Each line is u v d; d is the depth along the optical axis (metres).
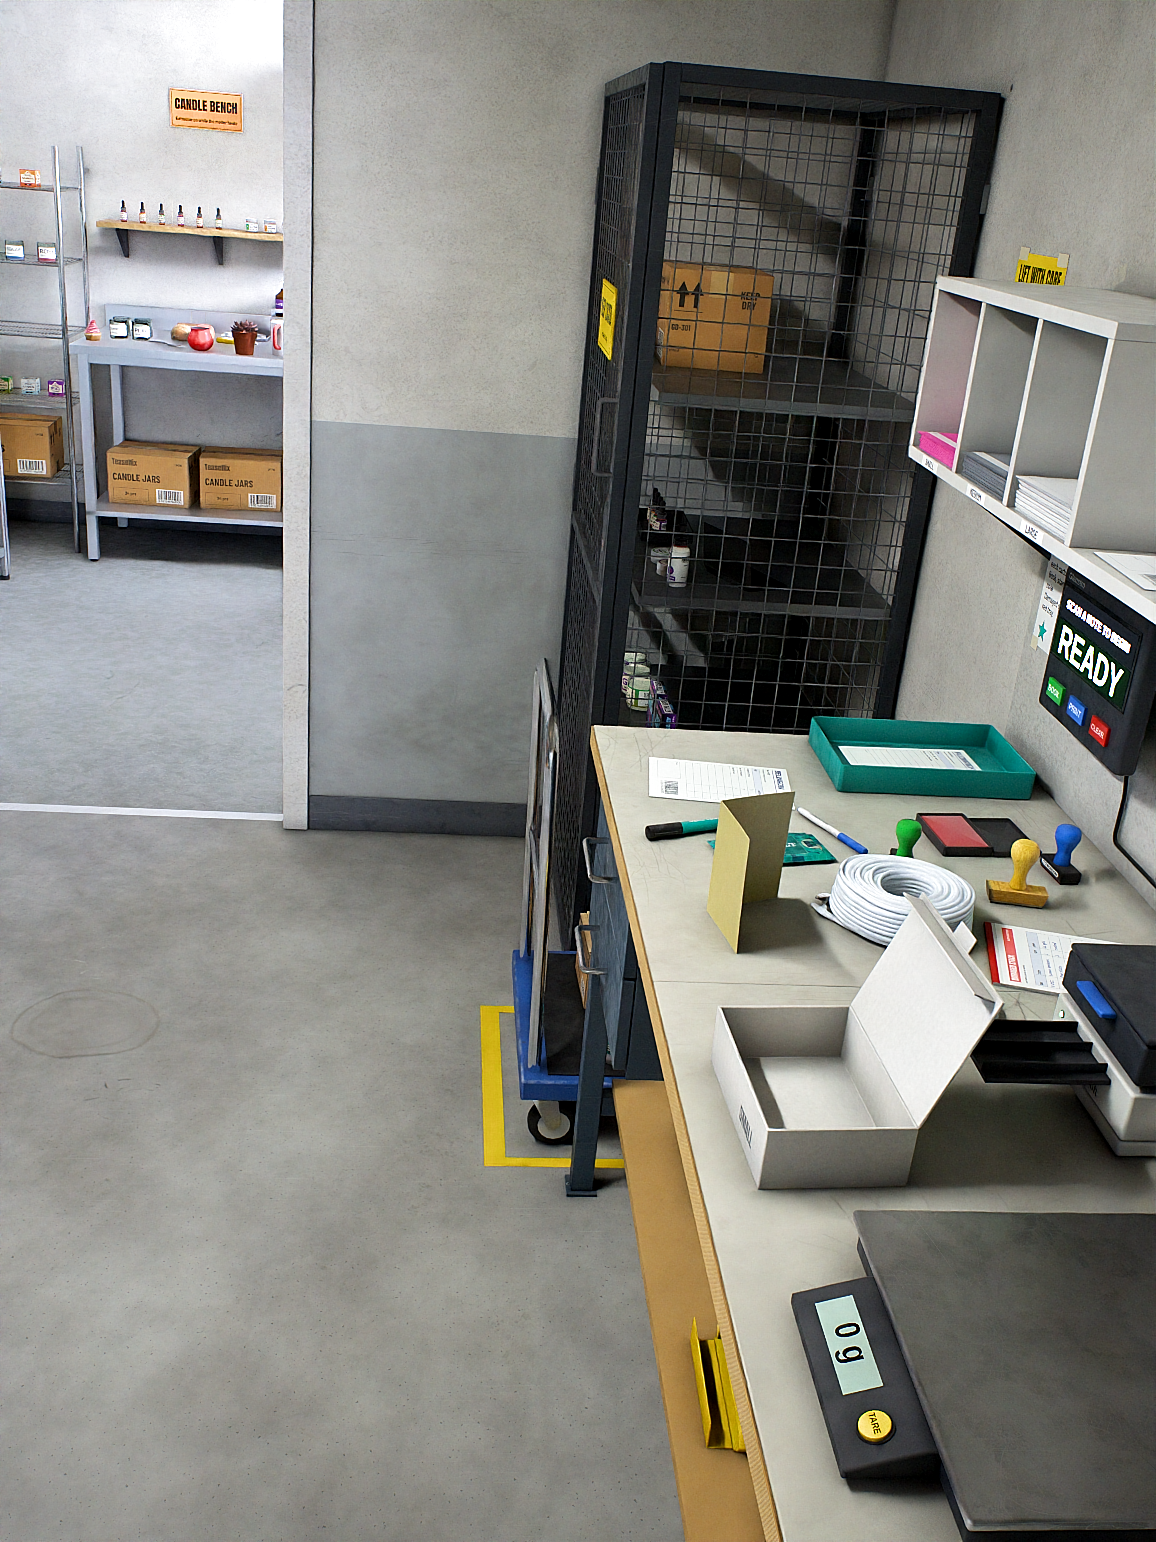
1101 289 2.065
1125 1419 1.008
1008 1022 1.435
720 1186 1.276
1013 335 1.893
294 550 3.584
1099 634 1.884
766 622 3.733
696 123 3.277
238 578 6.028
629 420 2.700
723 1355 1.974
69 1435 2.043
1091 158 2.179
